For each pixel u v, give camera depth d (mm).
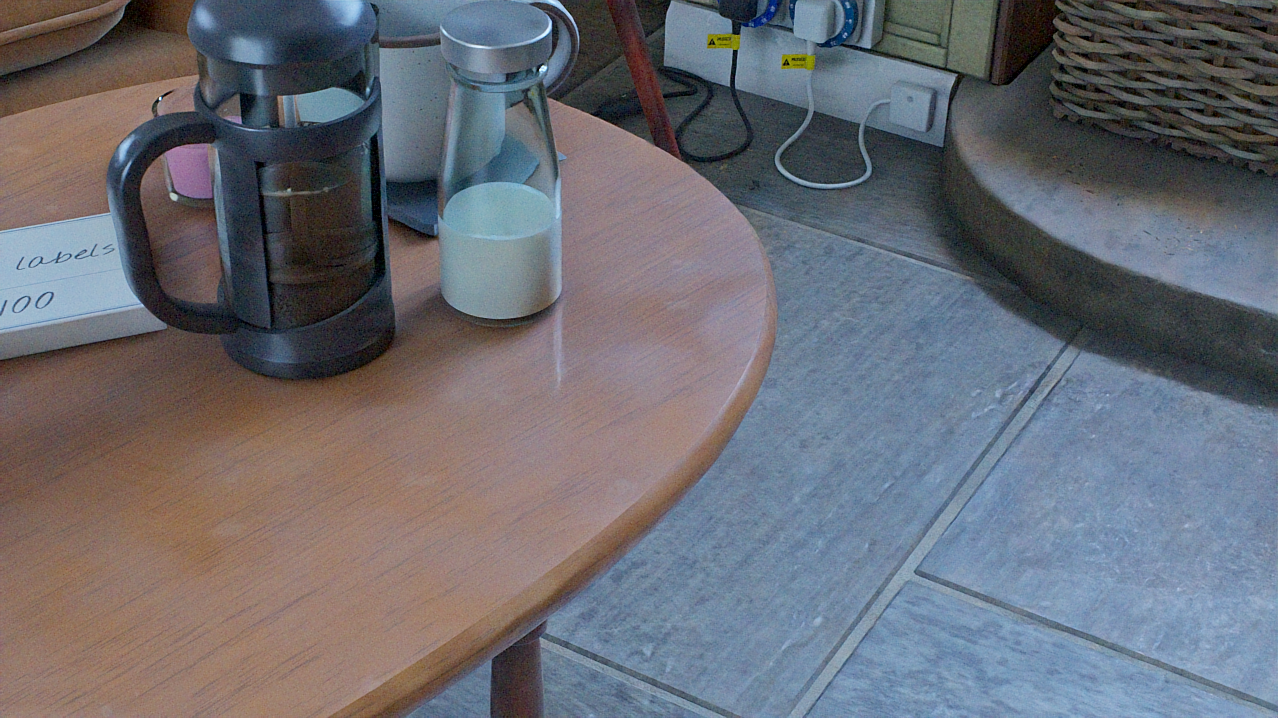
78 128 1025
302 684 698
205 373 850
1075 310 1802
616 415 833
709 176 2004
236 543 759
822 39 1993
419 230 945
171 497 781
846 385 1712
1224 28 1825
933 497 1588
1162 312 1747
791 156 2042
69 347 863
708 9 2150
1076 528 1561
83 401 831
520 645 961
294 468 798
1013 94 2014
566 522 774
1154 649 1449
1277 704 1405
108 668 702
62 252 900
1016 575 1512
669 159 1014
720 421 835
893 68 2059
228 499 781
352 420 825
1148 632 1464
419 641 717
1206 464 1633
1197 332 1738
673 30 2169
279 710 687
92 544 756
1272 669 1435
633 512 784
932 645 1446
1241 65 1837
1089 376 1733
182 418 823
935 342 1770
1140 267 1747
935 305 1820
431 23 1014
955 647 1445
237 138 785
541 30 823
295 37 764
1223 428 1675
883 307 1814
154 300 810
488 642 728
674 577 1500
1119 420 1680
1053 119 1972
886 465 1621
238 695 692
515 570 750
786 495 1585
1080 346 1776
